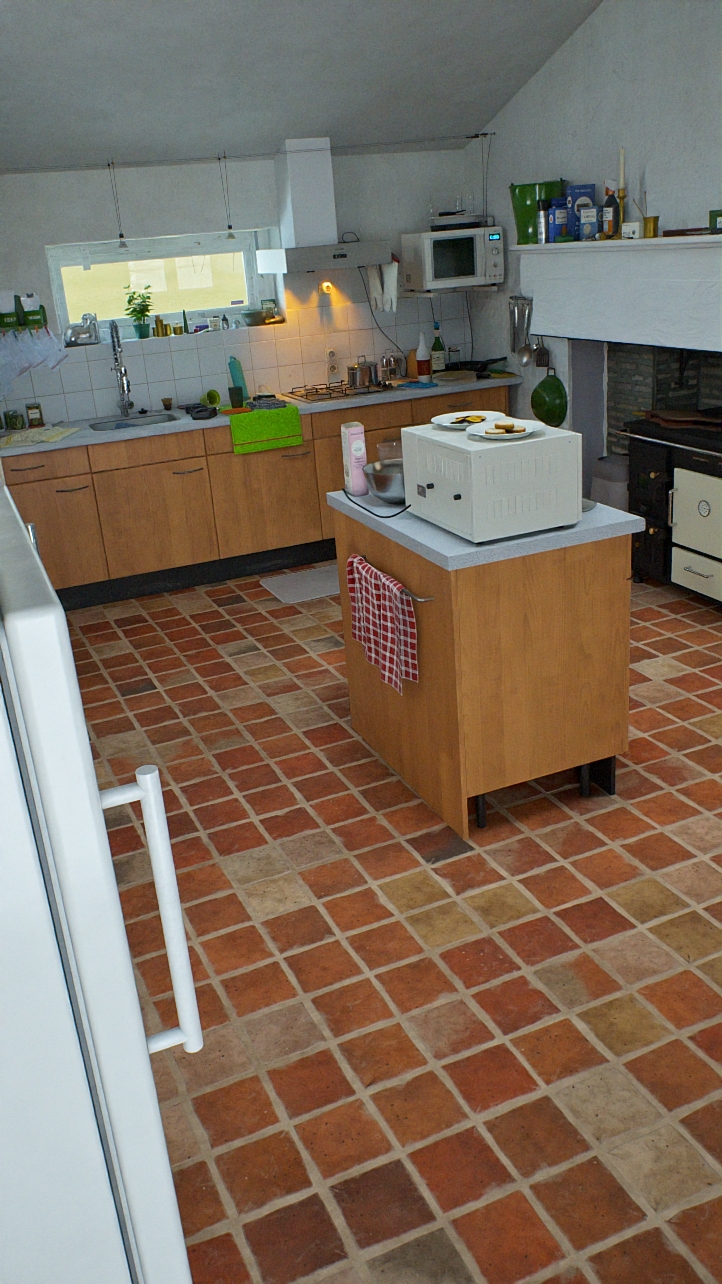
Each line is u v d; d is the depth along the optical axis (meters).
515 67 5.156
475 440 2.855
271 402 5.630
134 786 1.003
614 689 3.157
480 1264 1.838
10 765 0.907
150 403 5.815
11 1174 1.035
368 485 3.350
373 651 3.339
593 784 3.367
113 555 5.405
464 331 6.408
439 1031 2.380
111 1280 1.125
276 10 4.222
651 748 3.559
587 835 3.089
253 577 5.761
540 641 2.996
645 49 4.495
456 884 2.911
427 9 4.447
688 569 4.635
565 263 5.029
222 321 5.869
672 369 5.289
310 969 2.619
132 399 5.769
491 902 2.820
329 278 5.995
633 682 4.073
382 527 3.171
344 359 6.168
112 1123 1.069
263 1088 2.262
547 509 2.881
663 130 4.494
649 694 3.960
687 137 4.370
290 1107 2.205
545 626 2.987
